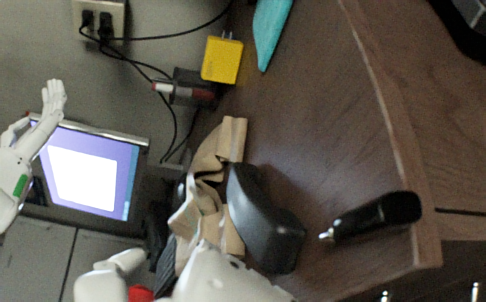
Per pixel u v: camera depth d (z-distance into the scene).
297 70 0.321
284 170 0.320
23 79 1.060
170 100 0.724
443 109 0.188
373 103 0.184
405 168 0.148
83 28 0.802
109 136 0.815
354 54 0.213
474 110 0.190
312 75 0.284
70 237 1.954
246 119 0.458
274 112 0.375
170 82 0.767
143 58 0.904
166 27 0.810
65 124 0.830
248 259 0.366
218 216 0.423
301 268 0.240
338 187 0.214
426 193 0.139
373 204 0.129
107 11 0.751
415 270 0.121
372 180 0.174
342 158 0.215
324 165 0.241
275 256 0.249
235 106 0.562
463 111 0.189
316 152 0.258
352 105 0.211
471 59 0.233
